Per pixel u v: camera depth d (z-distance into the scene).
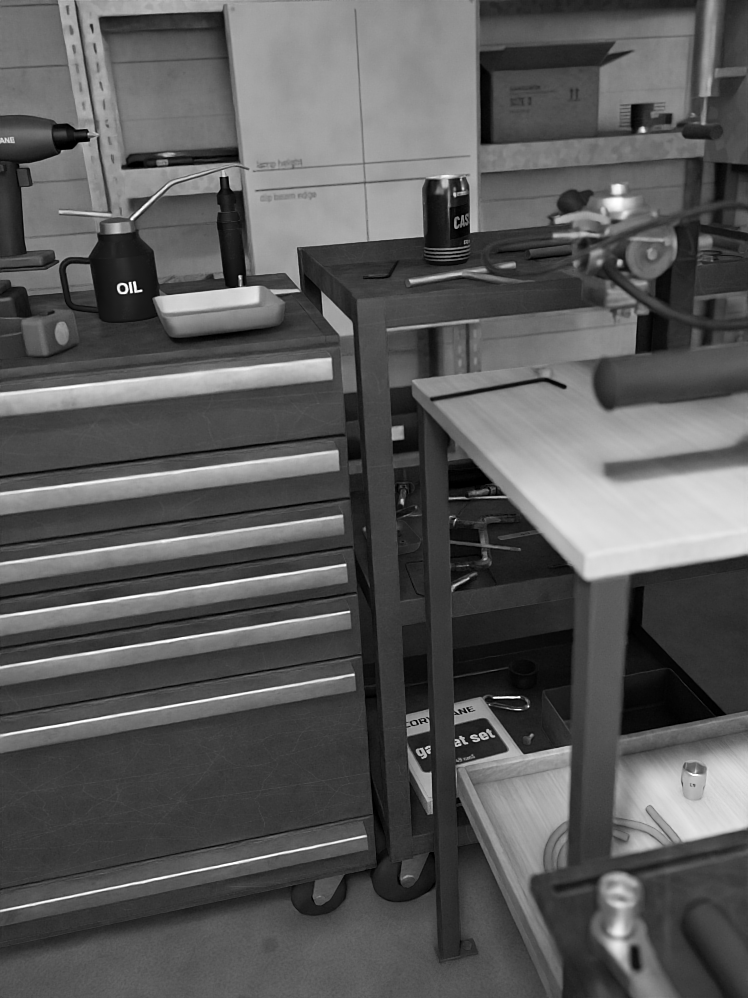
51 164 2.536
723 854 0.611
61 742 1.054
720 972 0.509
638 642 1.669
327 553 1.038
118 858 1.132
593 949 0.551
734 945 0.514
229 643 1.022
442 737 1.083
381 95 2.259
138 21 2.445
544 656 1.644
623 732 1.432
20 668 0.978
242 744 1.109
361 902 1.325
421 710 1.516
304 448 0.974
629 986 0.512
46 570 0.943
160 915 1.323
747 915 0.568
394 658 1.099
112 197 2.236
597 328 3.077
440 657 1.040
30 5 2.391
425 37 2.231
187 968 1.238
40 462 0.929
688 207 2.980
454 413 0.824
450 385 0.907
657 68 2.800
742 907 0.573
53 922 1.146
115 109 2.512
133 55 2.481
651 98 2.830
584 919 0.571
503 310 0.969
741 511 0.600
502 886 0.967
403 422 2.672
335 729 1.131
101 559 0.952
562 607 2.062
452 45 2.252
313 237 2.350
